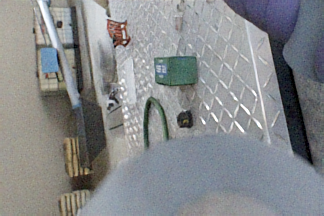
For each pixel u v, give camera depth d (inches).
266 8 2.96
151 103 41.98
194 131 31.38
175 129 35.48
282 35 2.93
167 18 35.68
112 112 70.40
